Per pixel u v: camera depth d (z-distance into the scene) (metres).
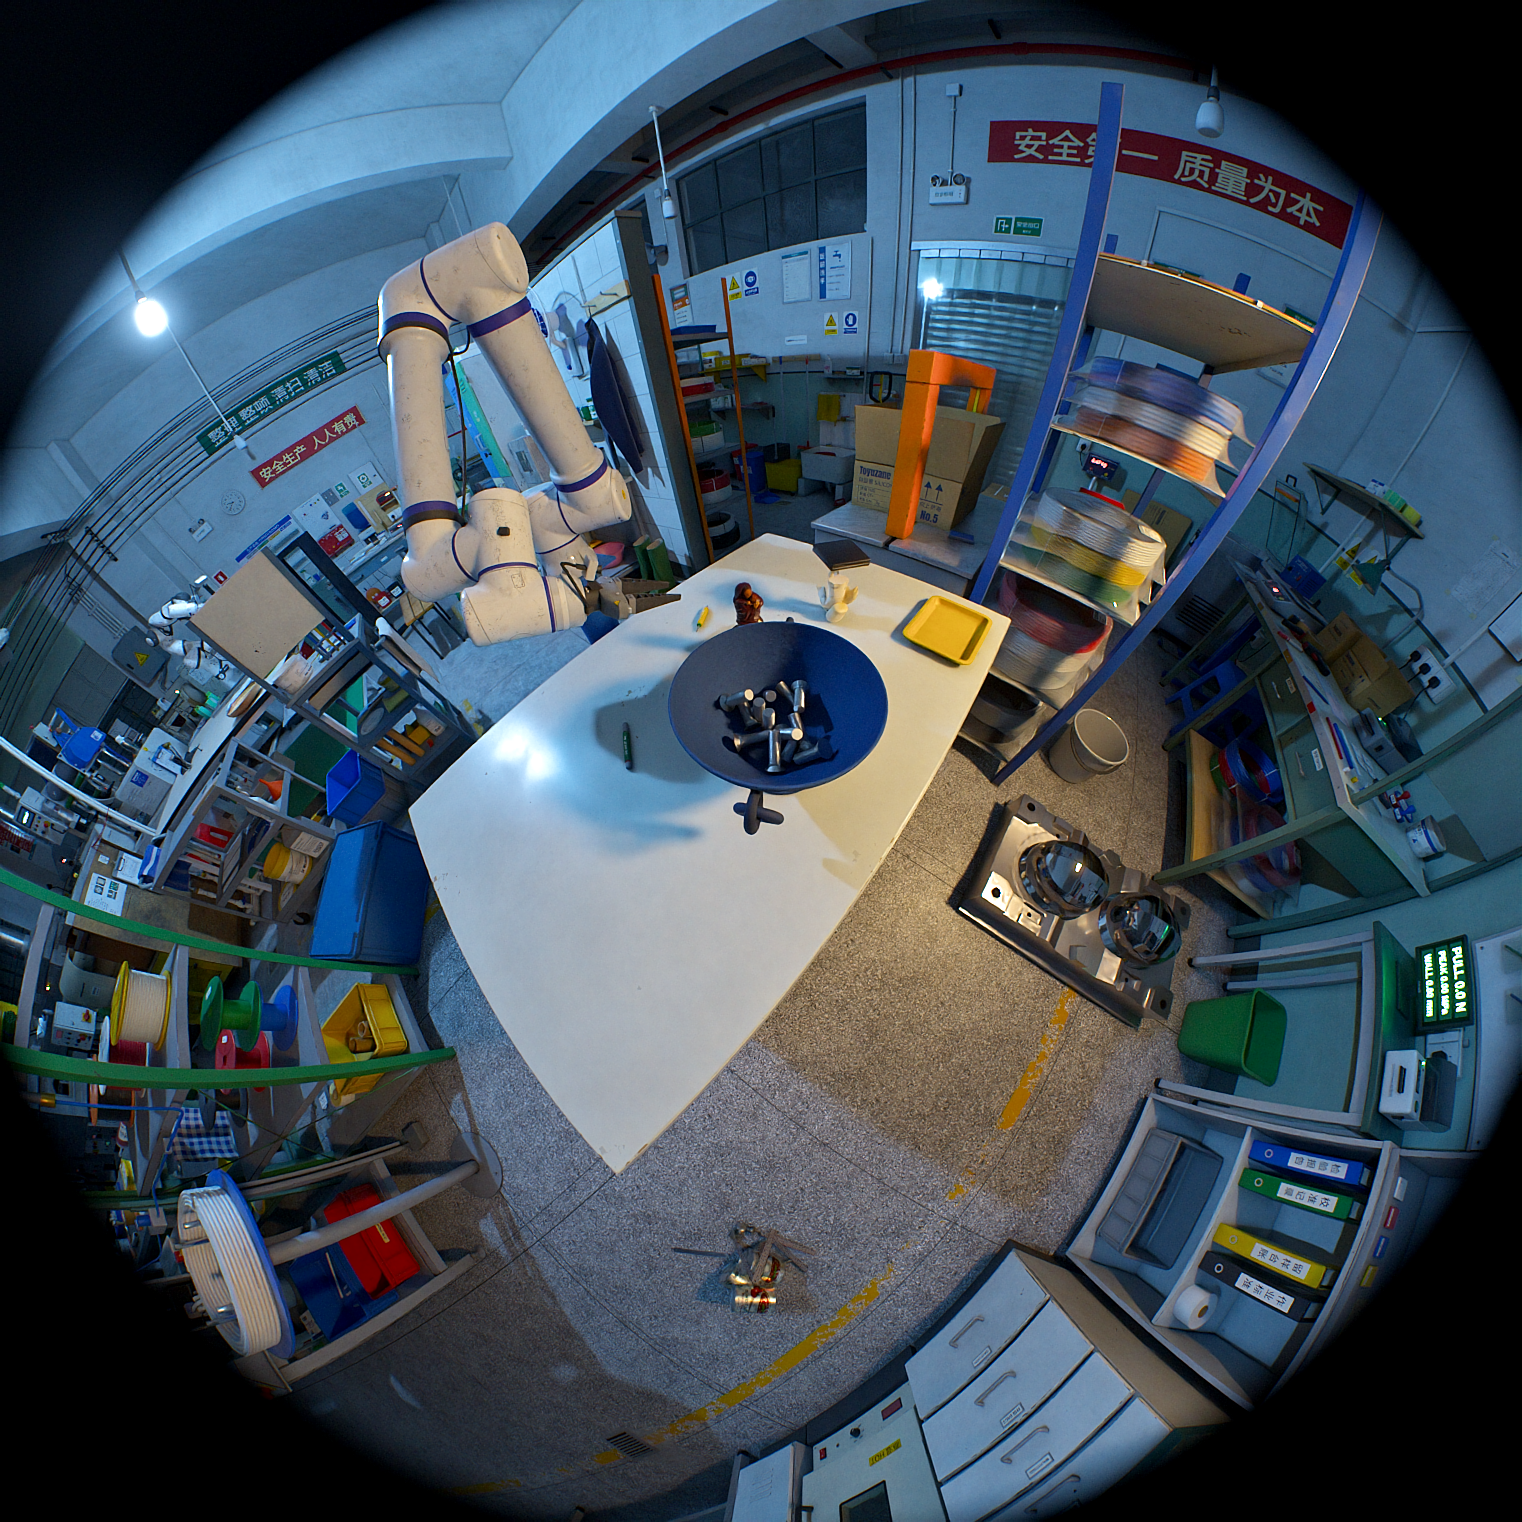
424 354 0.260
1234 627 1.248
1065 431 0.427
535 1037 0.319
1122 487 1.565
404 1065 0.613
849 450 2.730
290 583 0.620
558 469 0.643
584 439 0.613
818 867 0.424
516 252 0.221
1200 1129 0.386
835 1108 0.746
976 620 0.657
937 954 0.966
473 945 0.381
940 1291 0.353
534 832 0.476
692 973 0.364
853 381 2.173
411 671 1.248
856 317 1.737
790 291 1.755
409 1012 0.789
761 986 0.352
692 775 0.512
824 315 1.831
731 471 3.536
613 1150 0.248
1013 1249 0.361
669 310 2.315
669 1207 0.583
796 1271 0.453
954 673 0.585
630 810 0.487
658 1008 0.342
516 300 0.285
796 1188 0.615
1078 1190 0.452
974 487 0.961
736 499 2.019
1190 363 0.711
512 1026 0.324
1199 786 0.931
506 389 0.427
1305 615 0.577
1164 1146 0.378
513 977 0.360
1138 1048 0.656
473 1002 0.927
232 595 0.457
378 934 0.862
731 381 2.786
